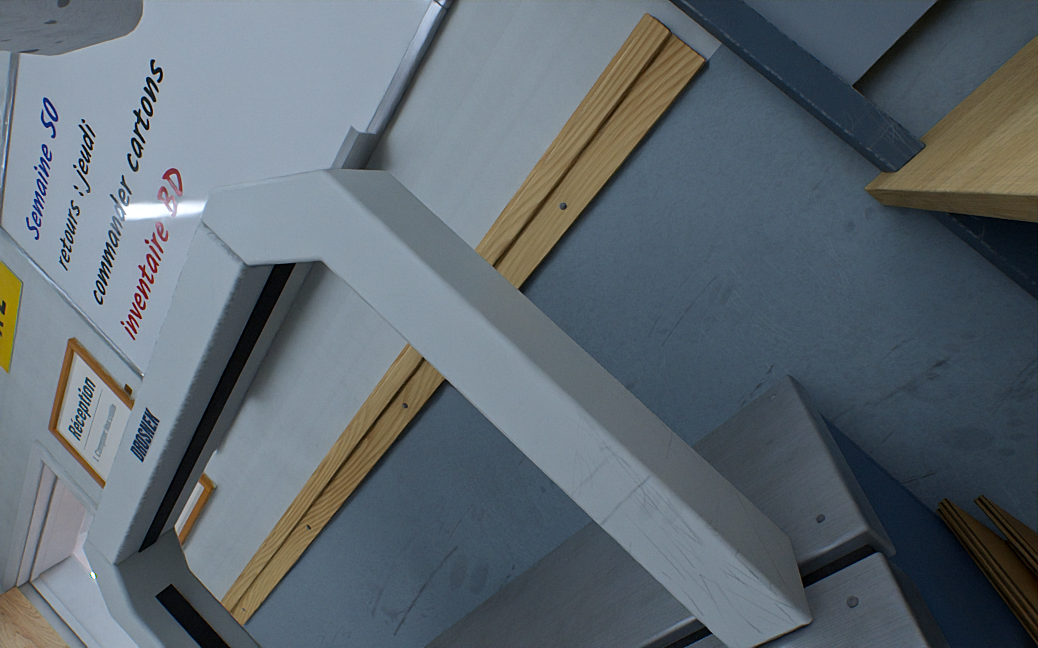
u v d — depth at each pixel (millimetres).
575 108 645
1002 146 352
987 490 591
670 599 438
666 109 598
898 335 580
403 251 335
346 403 965
